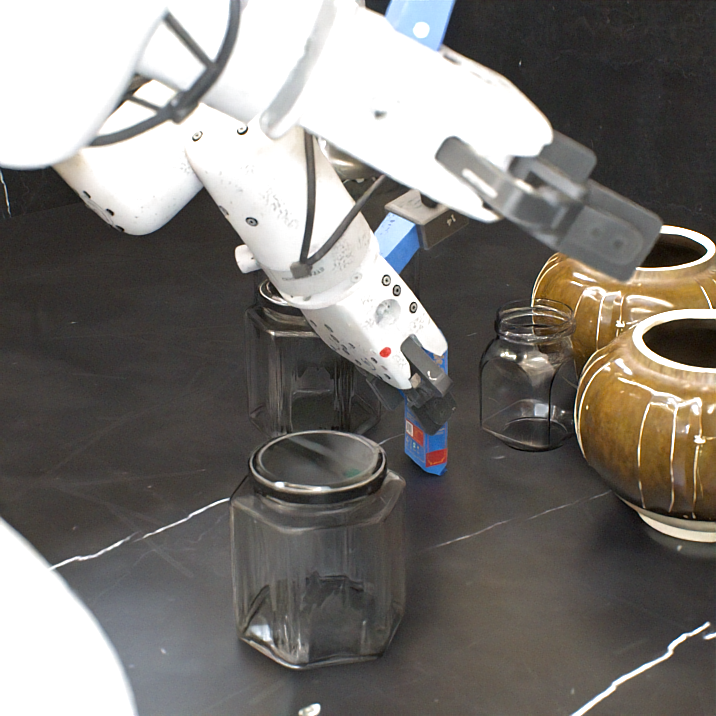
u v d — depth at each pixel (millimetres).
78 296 1488
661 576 987
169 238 1656
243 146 883
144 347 1363
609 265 634
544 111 1743
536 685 876
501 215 622
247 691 873
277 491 859
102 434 1195
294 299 989
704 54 1541
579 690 871
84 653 397
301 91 595
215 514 1071
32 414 1231
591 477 1119
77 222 1714
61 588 420
